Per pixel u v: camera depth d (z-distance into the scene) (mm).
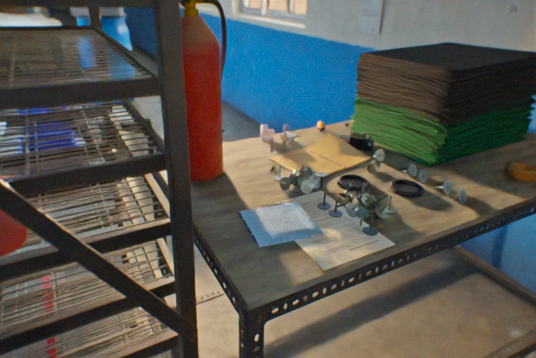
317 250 924
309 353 1687
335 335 1775
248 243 945
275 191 1184
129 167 601
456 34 2182
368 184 1212
